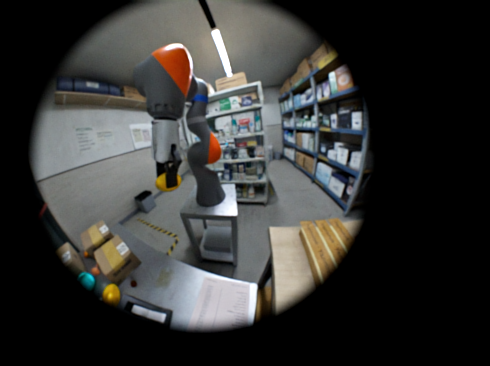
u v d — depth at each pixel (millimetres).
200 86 512
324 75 958
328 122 977
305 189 1415
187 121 586
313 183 1470
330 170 1034
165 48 167
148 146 2183
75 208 863
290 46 963
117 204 1444
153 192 2215
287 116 2783
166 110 209
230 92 1255
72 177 894
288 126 2489
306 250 184
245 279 577
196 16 613
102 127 1308
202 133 580
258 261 697
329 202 954
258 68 1738
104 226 368
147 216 1636
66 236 588
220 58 1403
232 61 1505
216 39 942
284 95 2223
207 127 596
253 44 1056
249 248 854
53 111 651
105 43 602
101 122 1288
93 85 913
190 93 372
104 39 551
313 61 885
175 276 245
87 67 767
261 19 615
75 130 941
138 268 267
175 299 173
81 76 839
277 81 2348
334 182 934
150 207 1795
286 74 1898
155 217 1595
